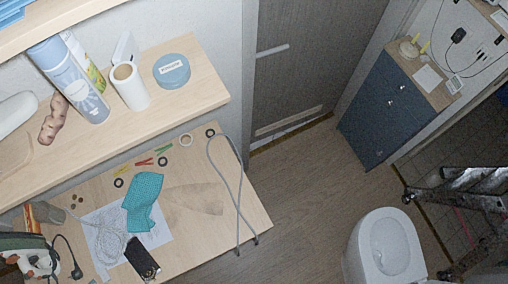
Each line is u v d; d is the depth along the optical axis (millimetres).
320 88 1663
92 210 898
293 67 1334
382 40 1301
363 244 1291
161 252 850
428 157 1942
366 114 1585
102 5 271
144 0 512
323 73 1512
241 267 1632
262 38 1057
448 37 1061
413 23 1210
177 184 946
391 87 1297
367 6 1124
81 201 908
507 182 1849
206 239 872
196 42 636
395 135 1413
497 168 1348
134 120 549
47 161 508
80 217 885
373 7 1146
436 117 1306
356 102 1629
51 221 873
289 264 1640
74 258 818
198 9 608
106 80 591
